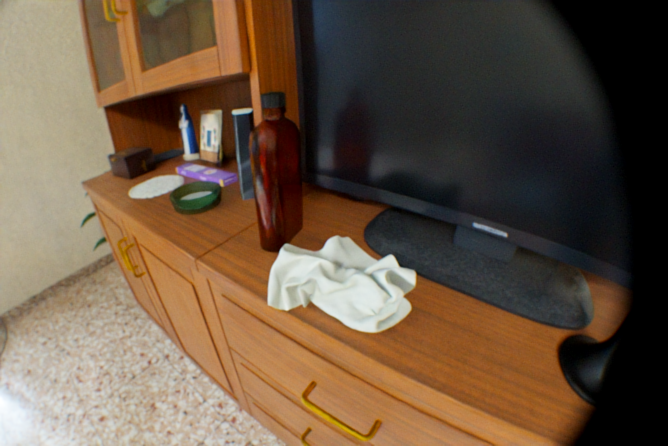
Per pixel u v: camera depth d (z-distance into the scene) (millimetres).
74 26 1025
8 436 641
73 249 1447
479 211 294
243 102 773
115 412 810
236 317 402
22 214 1158
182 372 971
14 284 1194
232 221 481
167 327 897
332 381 302
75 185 1357
